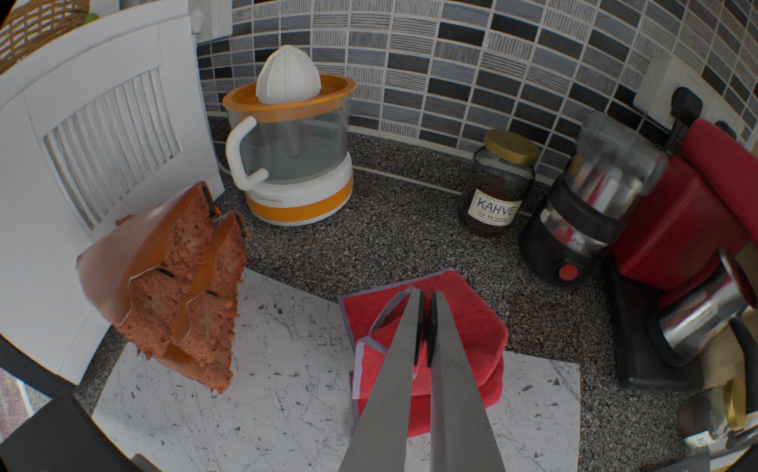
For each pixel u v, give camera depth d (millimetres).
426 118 327
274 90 194
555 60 230
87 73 57
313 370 183
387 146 350
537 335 235
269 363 178
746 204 91
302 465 130
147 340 81
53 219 65
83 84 58
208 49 281
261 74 190
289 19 248
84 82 58
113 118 103
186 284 121
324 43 272
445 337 85
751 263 165
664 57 154
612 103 239
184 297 119
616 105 239
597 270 313
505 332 210
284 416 152
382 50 271
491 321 220
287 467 126
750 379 74
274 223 268
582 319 254
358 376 150
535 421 174
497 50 242
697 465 97
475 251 302
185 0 107
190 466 98
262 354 182
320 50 280
